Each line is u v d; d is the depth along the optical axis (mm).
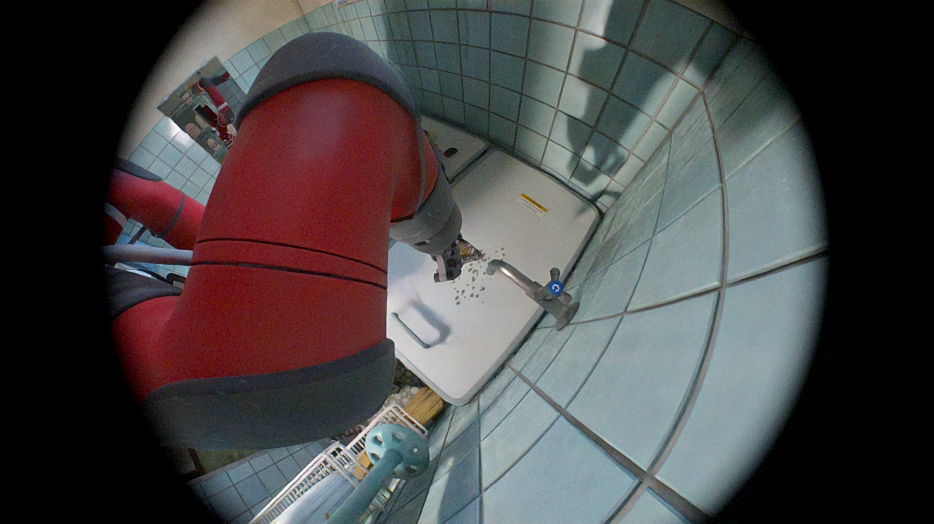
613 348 145
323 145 53
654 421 60
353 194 61
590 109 384
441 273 275
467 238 580
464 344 482
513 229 583
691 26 117
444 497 141
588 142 465
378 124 74
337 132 57
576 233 569
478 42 402
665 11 126
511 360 465
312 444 705
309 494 140
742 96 77
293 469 494
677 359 73
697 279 90
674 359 75
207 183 698
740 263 59
